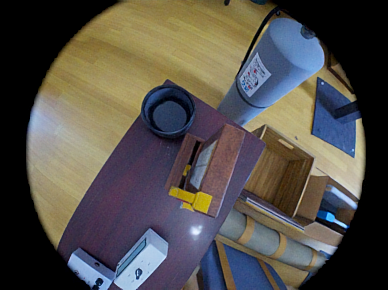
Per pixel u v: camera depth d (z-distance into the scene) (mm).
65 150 804
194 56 974
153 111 375
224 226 720
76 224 339
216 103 950
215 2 1071
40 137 789
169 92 352
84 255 315
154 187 374
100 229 345
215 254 698
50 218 742
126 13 963
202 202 165
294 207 697
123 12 962
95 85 871
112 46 916
